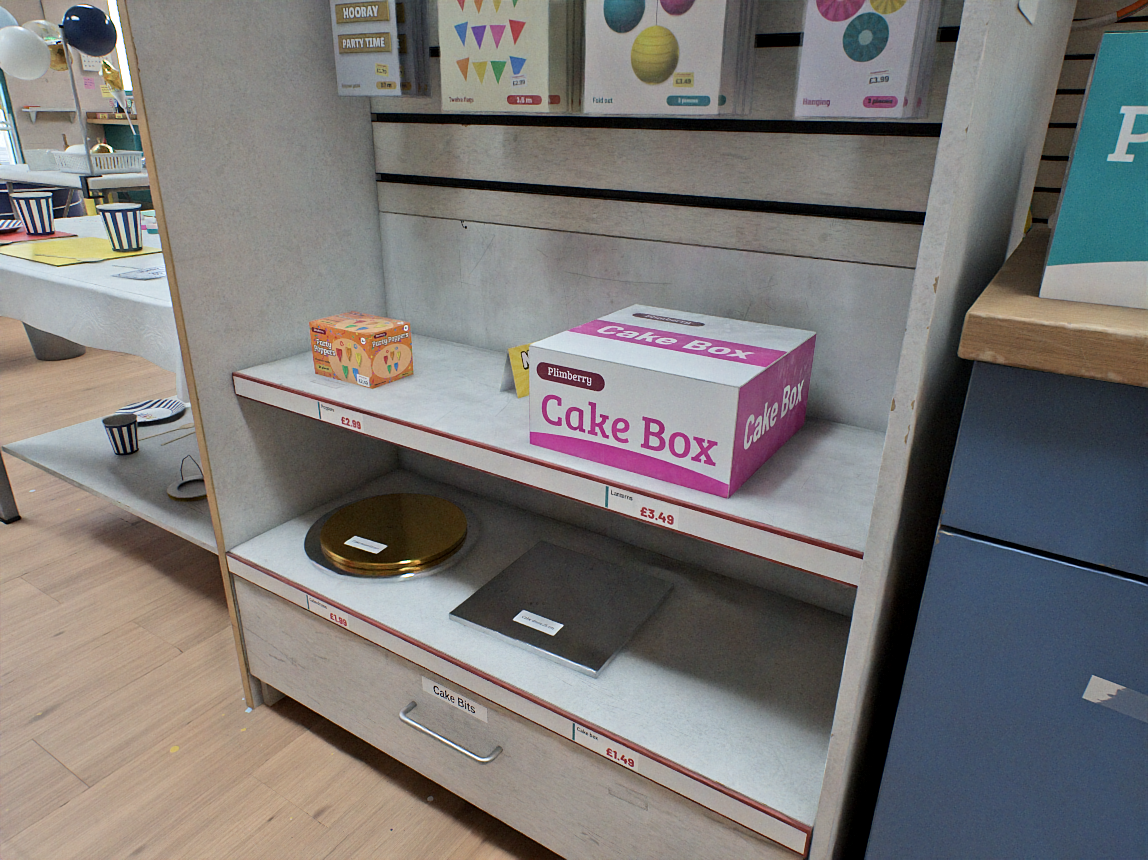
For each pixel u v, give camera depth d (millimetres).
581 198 1188
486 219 1299
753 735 937
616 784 962
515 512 1450
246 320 1247
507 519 1425
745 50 934
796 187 1011
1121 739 637
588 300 1239
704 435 847
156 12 1031
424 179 1361
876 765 1123
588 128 1145
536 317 1306
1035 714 669
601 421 917
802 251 1032
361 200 1390
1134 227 579
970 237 688
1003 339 572
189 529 1619
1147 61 545
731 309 1112
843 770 771
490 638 1102
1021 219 1170
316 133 1280
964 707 703
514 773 1069
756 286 1082
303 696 1326
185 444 2027
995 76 598
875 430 1055
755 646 1094
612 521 1356
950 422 918
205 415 1222
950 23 865
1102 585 608
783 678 1033
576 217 1203
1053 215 2287
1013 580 644
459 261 1359
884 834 793
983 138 617
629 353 913
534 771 1043
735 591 1220
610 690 1006
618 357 897
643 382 868
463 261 1354
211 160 1140
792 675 1038
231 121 1152
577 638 1085
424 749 1173
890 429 638
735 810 861
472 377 1236
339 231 1364
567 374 923
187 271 1146
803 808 839
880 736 1067
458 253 1355
